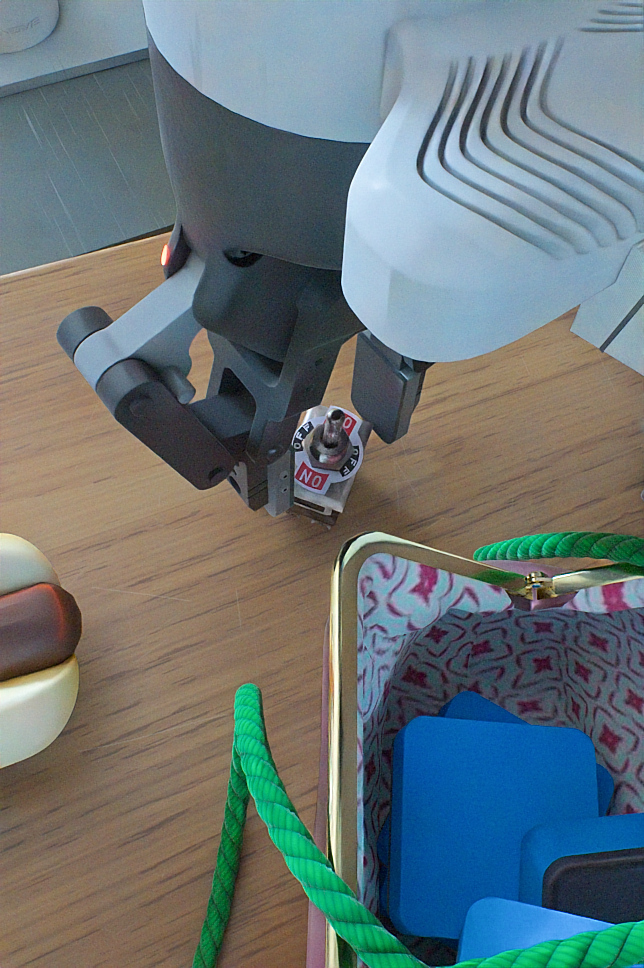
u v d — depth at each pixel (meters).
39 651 0.243
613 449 0.347
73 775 0.276
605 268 0.127
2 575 0.252
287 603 0.306
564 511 0.333
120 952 0.259
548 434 0.346
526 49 0.130
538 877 0.202
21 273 0.345
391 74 0.136
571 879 0.194
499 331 0.122
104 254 0.353
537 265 0.115
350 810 0.179
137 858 0.269
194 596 0.303
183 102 0.158
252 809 0.278
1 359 0.329
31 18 0.703
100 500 0.312
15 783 0.273
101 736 0.281
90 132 0.708
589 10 0.135
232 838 0.265
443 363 0.353
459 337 0.120
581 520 0.333
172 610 0.300
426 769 0.232
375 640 0.220
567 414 0.350
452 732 0.236
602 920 0.197
